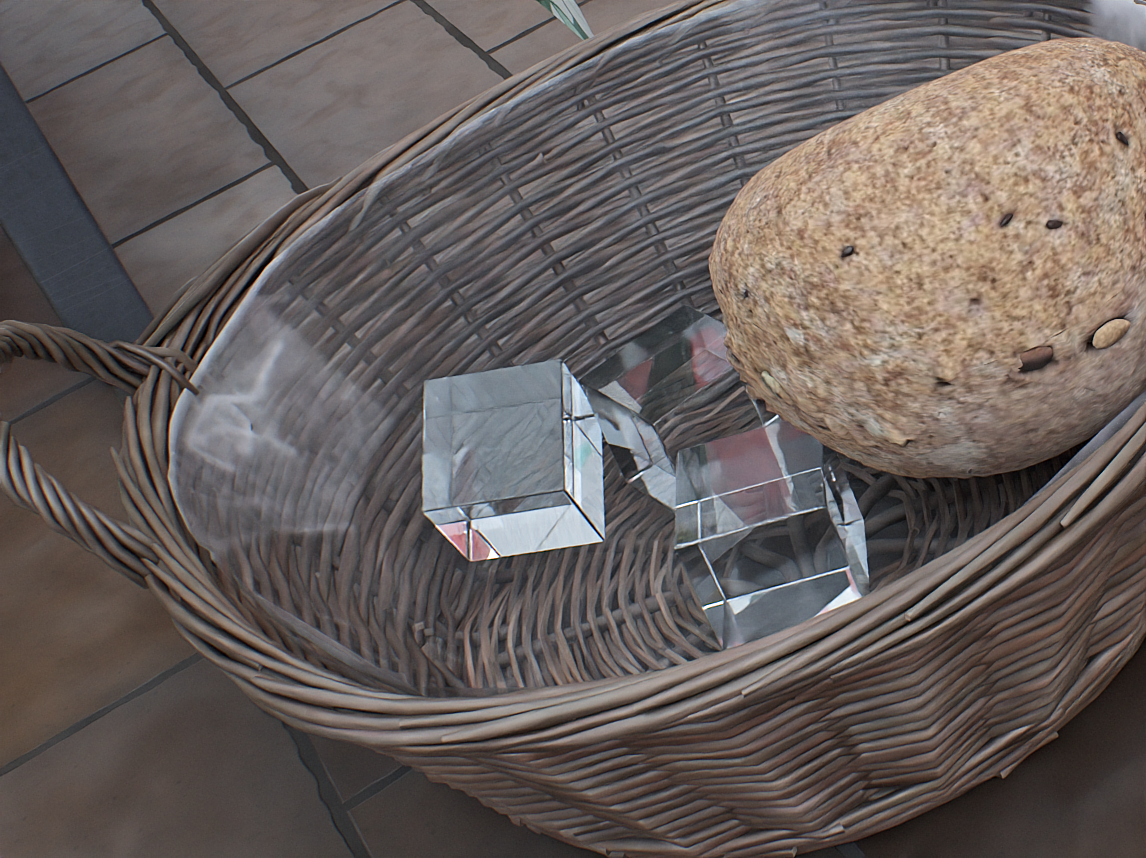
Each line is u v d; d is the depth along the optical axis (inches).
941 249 24.67
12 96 36.77
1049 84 25.22
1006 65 25.73
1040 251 24.82
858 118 25.76
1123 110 25.46
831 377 25.71
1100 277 25.25
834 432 26.43
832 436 26.76
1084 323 25.34
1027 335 25.10
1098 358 25.78
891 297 24.87
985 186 24.62
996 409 25.71
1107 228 25.18
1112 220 25.22
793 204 25.36
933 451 26.43
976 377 25.26
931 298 24.81
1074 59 25.79
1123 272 25.45
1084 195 24.98
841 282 25.03
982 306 24.86
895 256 24.74
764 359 26.44
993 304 24.86
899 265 24.76
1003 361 25.19
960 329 24.95
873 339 25.13
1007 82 25.31
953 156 24.67
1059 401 25.96
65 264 38.28
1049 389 25.71
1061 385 25.75
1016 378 25.40
